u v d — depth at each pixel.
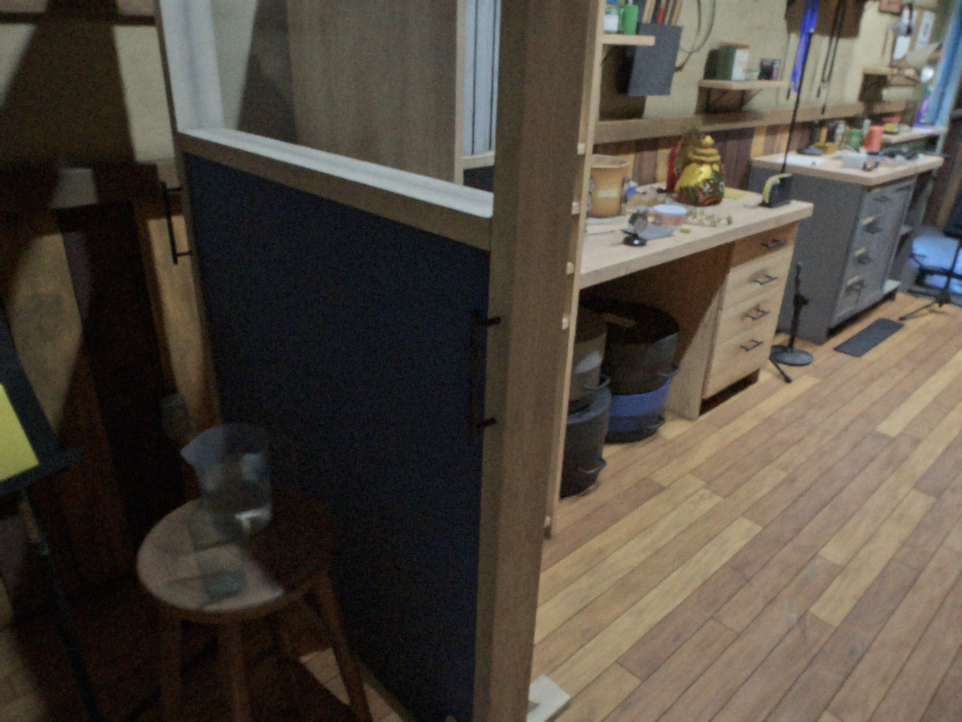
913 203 4.008
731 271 2.525
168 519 1.117
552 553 2.054
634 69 2.541
